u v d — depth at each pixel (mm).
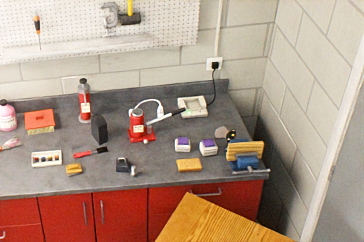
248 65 2938
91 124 2841
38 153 2815
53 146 2863
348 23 2067
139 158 2719
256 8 2712
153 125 2898
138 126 2755
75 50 2714
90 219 2780
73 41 2789
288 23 2601
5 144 2909
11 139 2935
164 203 2701
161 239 2236
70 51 2718
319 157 2432
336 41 2167
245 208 2730
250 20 2756
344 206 2262
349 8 2050
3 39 2786
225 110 2924
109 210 2734
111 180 2626
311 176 2534
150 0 2647
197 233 2239
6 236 2866
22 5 2658
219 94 3034
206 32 2800
